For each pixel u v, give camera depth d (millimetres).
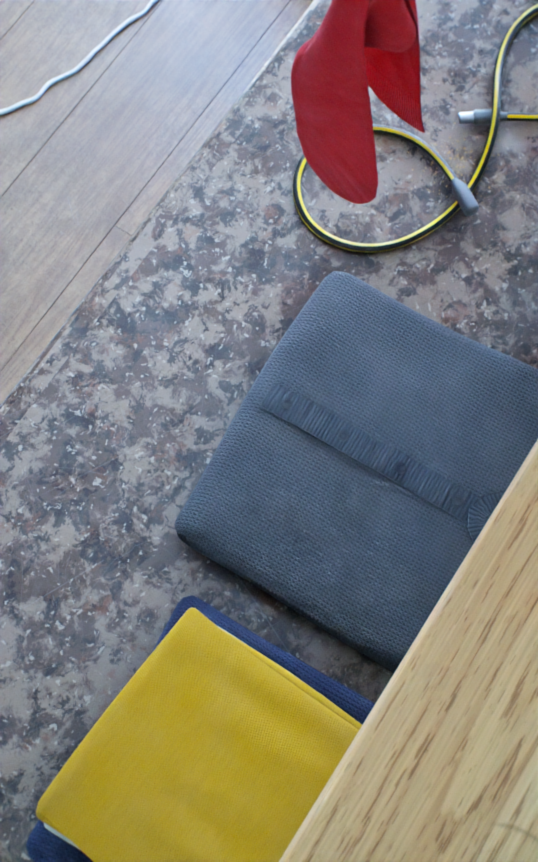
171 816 762
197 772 769
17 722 863
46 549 902
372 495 877
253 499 874
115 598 893
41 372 944
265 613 894
